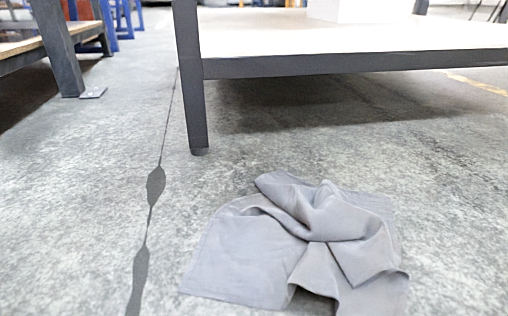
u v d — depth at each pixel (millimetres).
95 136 761
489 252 422
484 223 475
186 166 631
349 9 1063
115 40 1795
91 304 351
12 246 431
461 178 590
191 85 586
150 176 596
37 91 1110
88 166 630
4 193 545
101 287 371
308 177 594
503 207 511
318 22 1103
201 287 371
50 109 938
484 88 1147
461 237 448
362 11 1076
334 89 1125
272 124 828
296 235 435
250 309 346
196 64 568
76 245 433
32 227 466
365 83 1202
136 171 613
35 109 938
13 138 751
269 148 703
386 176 597
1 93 1088
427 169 620
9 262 405
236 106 957
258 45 622
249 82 1208
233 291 366
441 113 908
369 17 1092
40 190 553
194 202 523
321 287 337
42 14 902
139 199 530
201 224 474
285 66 605
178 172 610
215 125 822
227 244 431
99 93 1059
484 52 681
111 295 362
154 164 638
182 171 613
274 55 590
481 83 1211
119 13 2709
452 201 525
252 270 383
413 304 351
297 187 481
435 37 753
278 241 438
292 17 1316
